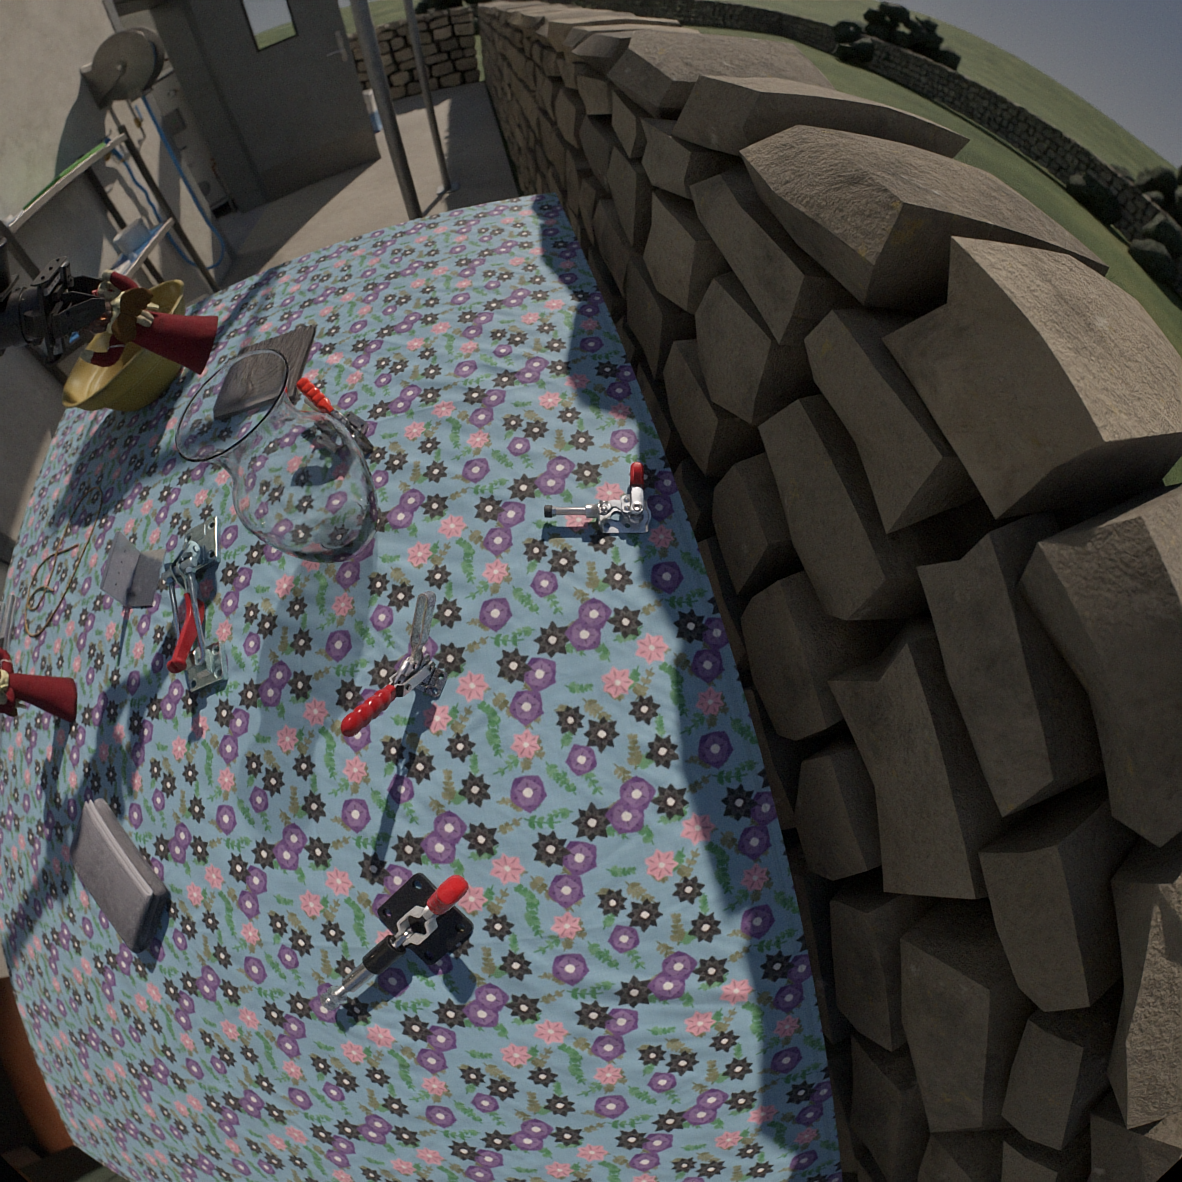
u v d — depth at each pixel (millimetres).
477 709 416
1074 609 145
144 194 1268
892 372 250
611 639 441
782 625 474
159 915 298
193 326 364
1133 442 141
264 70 1655
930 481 252
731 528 562
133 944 255
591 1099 256
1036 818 203
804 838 471
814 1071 253
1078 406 138
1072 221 3238
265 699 416
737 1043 278
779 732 527
